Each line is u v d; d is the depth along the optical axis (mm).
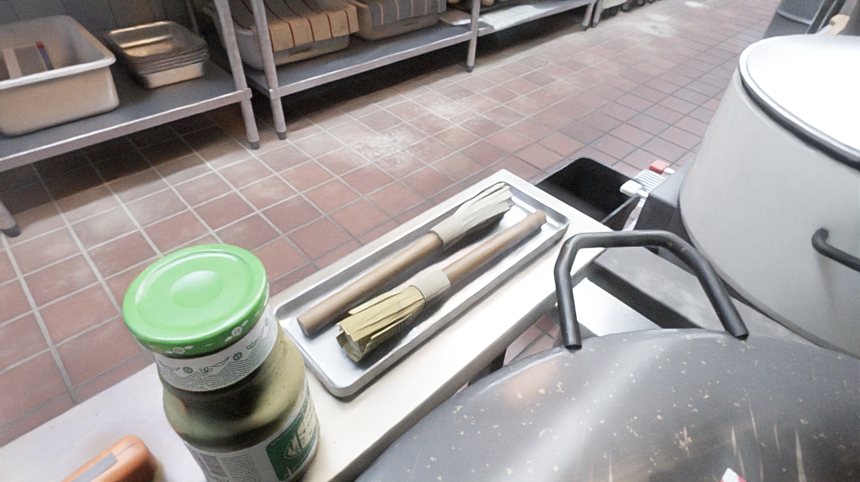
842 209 481
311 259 1441
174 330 197
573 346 283
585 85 2514
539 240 493
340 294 397
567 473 227
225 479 268
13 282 1311
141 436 323
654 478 228
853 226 479
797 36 709
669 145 2084
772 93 546
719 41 3175
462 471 225
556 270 309
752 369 277
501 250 457
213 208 1594
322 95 2260
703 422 251
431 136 2032
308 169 1795
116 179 1685
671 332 296
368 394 356
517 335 430
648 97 2446
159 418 333
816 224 506
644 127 2197
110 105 1521
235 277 221
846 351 537
